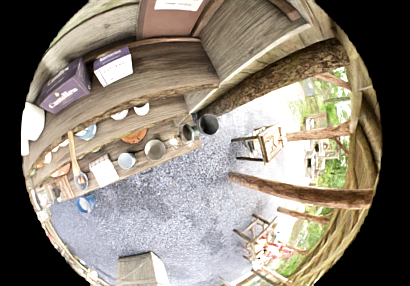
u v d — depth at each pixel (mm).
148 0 63
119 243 1093
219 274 1854
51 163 179
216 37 199
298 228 3566
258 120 2564
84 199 878
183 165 1744
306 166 3968
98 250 782
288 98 3598
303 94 5165
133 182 1416
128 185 1378
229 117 2159
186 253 1591
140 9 80
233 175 1927
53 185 227
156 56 201
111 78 148
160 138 803
